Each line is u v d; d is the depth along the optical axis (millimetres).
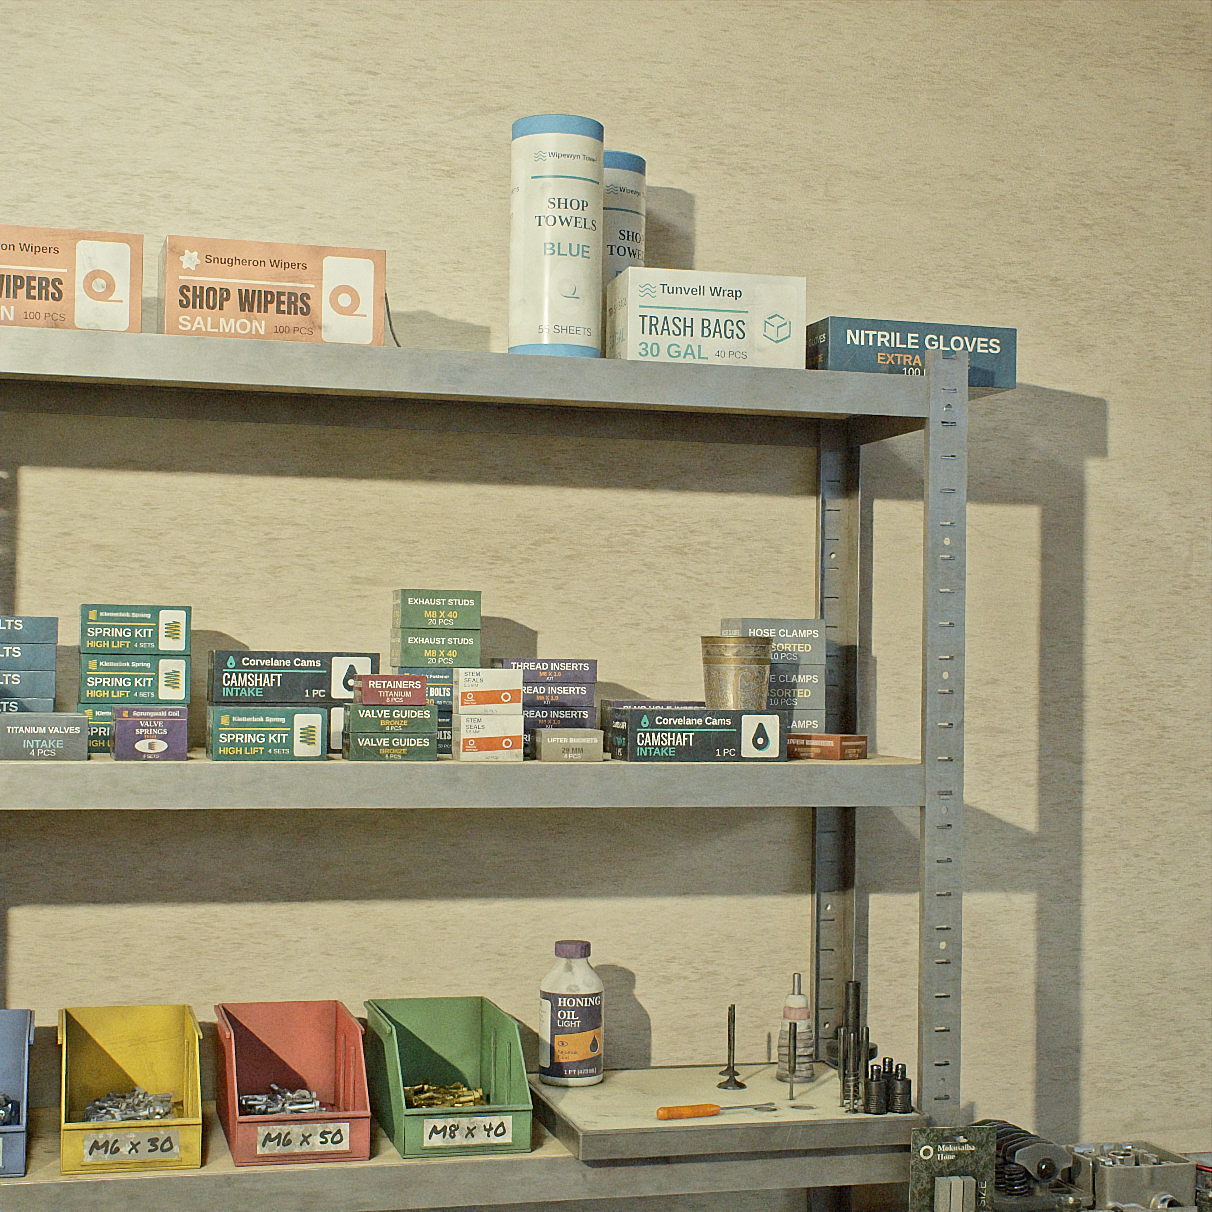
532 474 2579
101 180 2451
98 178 2450
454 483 2554
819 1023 2654
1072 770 2763
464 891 2545
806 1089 2417
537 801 2201
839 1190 2656
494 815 2557
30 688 2258
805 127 2685
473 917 2547
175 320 2176
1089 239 2787
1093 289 2787
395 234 2541
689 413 2606
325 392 2470
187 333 2179
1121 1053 2772
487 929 2552
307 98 2517
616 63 2620
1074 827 2762
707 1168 2241
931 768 2316
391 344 2537
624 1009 2595
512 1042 2299
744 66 2665
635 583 2611
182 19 2480
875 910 2685
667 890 2613
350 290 2229
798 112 2683
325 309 2221
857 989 2367
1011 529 2748
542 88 2594
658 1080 2456
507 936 2558
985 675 2733
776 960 2648
